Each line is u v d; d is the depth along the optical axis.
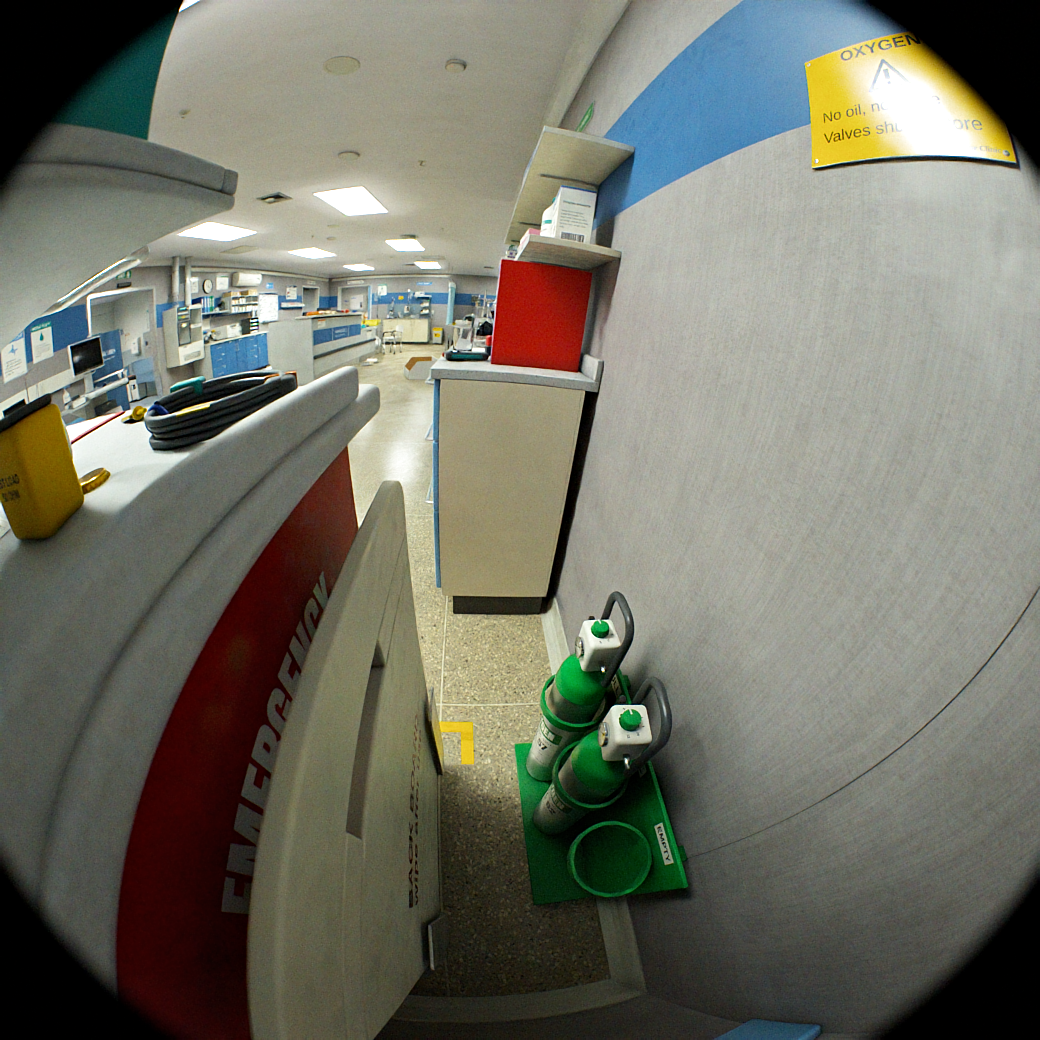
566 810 0.532
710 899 0.279
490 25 0.438
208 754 0.099
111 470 0.128
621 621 0.753
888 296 0.156
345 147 1.511
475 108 1.202
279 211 2.579
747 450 0.388
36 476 0.055
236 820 0.100
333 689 0.138
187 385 0.204
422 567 1.554
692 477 0.514
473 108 1.202
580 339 0.970
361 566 0.195
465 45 0.578
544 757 0.728
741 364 0.384
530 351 0.972
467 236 5.053
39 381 0.867
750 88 0.165
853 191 0.137
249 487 0.122
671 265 0.516
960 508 0.125
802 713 0.264
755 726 0.327
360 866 0.120
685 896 0.330
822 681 0.249
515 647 1.247
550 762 0.733
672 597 0.558
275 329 4.055
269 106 0.682
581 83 0.815
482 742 0.922
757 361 0.353
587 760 0.446
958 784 0.070
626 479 0.761
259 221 2.706
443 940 0.254
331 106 0.914
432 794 0.469
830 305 0.226
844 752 0.197
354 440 2.768
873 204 0.124
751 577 0.377
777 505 0.339
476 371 0.867
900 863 0.079
